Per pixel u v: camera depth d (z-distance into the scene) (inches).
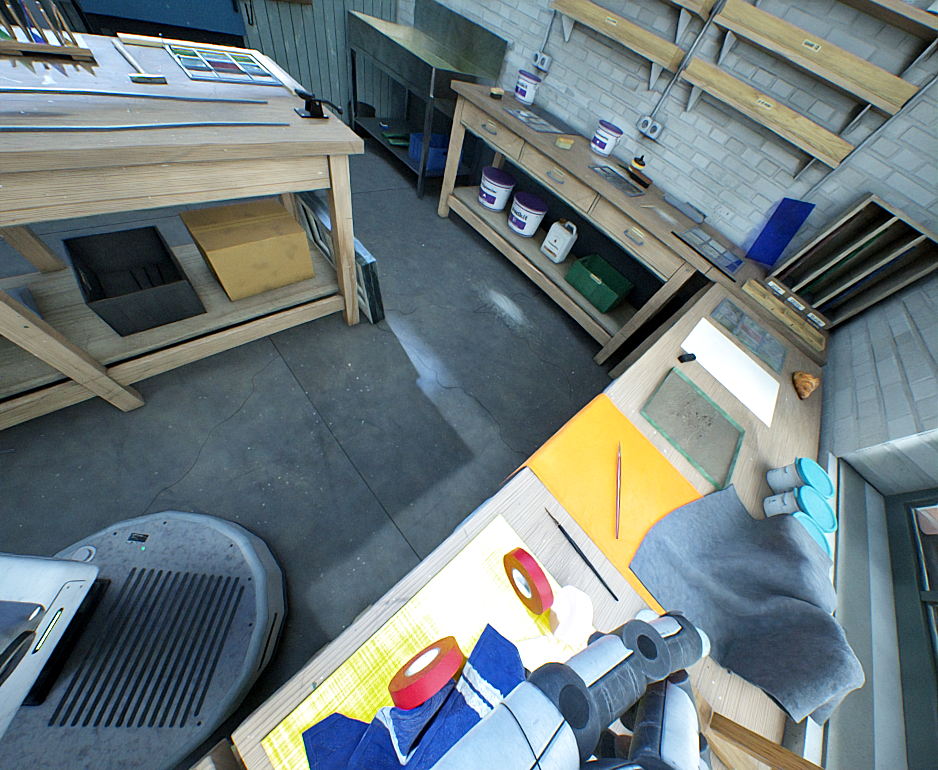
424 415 58.30
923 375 30.71
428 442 55.68
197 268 50.37
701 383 32.60
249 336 49.53
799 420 35.24
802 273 59.32
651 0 56.48
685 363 33.70
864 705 17.18
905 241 44.51
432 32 91.55
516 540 17.88
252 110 32.91
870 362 39.83
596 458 22.86
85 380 36.16
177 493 40.20
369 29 79.86
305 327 60.67
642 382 29.42
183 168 28.79
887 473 28.74
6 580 12.47
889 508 28.22
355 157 103.87
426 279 79.17
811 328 50.23
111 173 25.67
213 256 41.92
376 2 93.41
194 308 44.80
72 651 23.99
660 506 22.26
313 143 33.06
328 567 41.29
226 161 30.69
